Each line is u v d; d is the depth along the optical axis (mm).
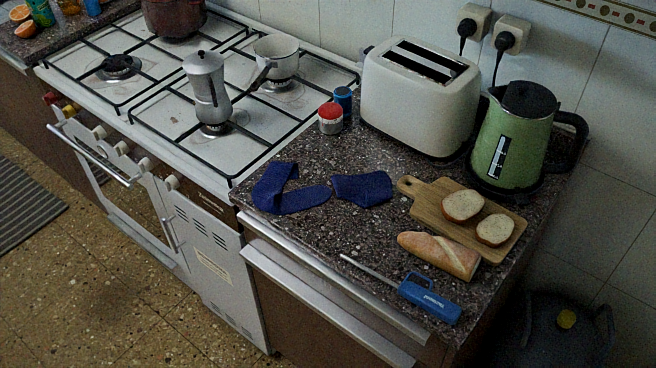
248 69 1547
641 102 1038
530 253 1402
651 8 922
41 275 2069
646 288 1310
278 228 1082
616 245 1292
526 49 1135
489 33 1171
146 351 1837
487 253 1001
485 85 1263
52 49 1608
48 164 2334
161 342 1861
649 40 957
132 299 1986
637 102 1043
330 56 1514
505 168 1058
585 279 1431
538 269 1530
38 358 1823
